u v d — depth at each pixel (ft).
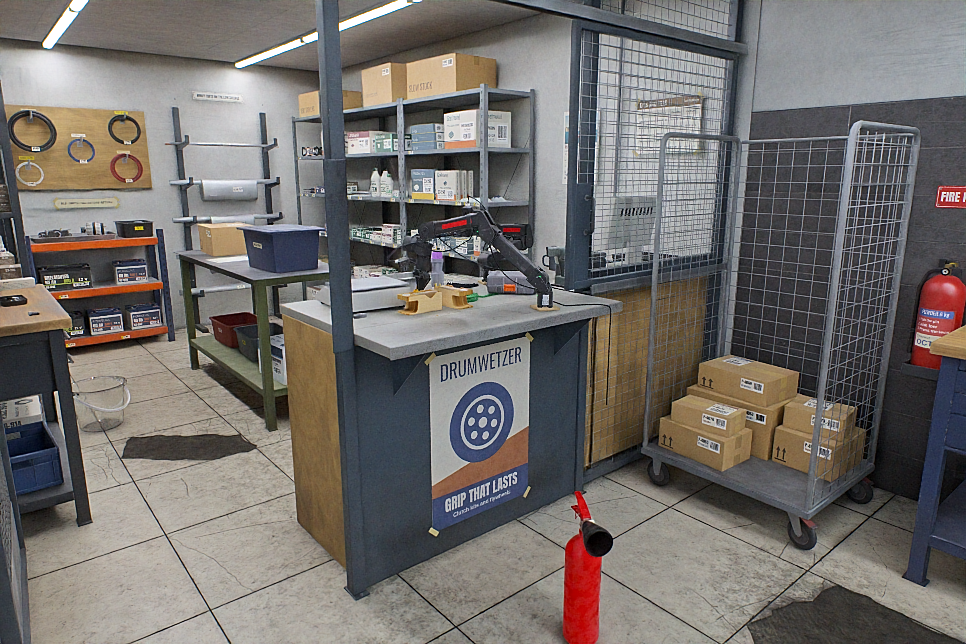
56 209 17.403
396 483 7.448
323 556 8.068
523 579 7.602
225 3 12.918
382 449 7.237
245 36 16.007
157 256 19.216
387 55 18.604
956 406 6.962
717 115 10.969
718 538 8.448
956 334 7.294
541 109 14.157
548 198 14.373
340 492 7.580
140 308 18.062
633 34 8.513
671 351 10.775
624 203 9.302
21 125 16.489
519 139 14.833
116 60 17.709
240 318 16.036
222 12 13.634
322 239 22.540
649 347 9.457
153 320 18.349
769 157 10.376
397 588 7.441
